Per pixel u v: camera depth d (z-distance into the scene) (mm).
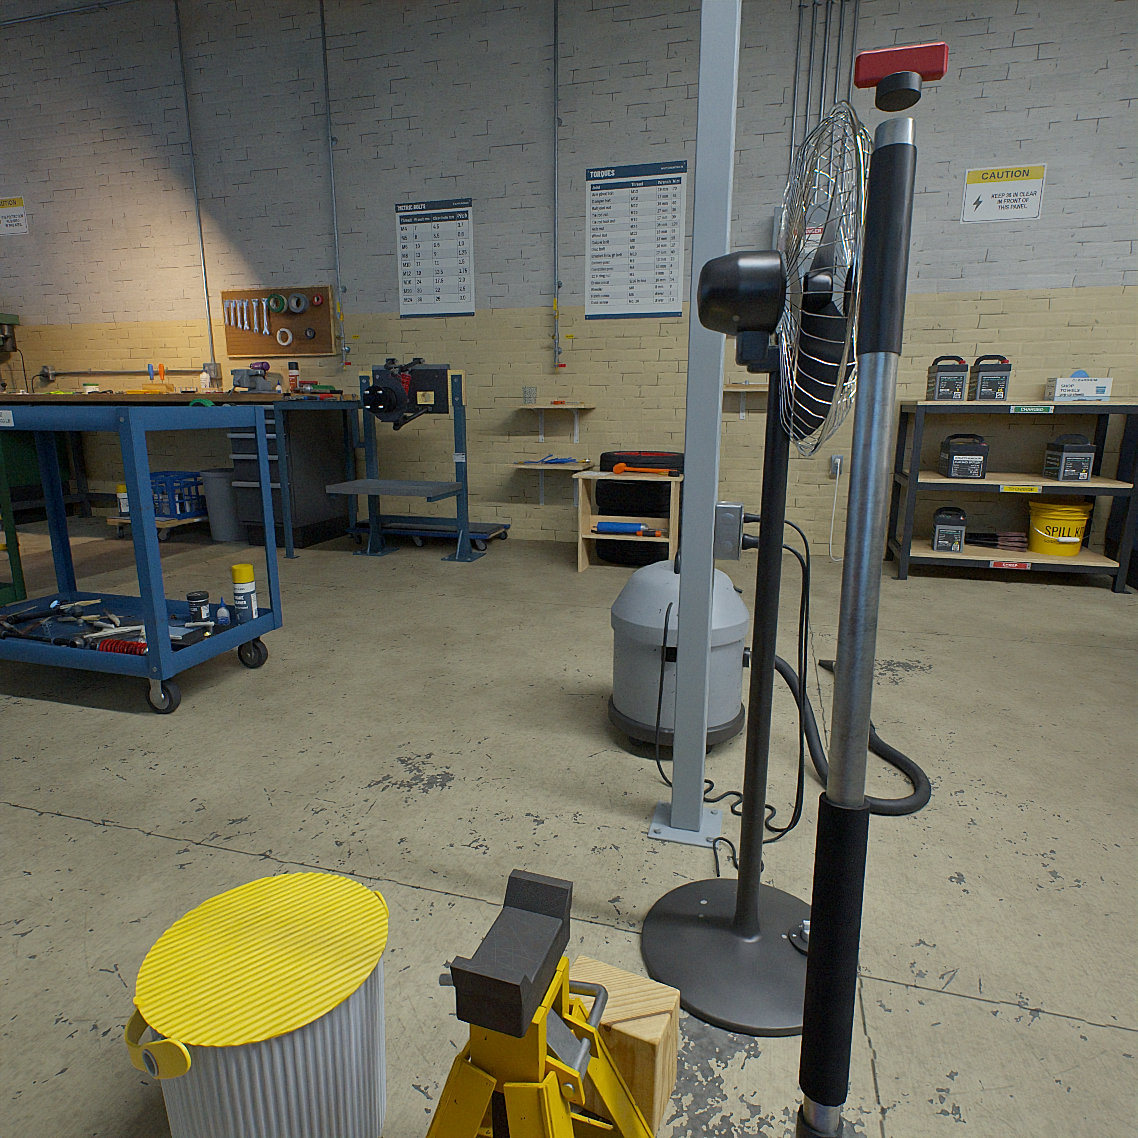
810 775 1703
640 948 1163
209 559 4031
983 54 3455
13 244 5237
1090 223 3479
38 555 4132
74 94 4843
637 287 4109
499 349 4410
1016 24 3397
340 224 4521
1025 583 3513
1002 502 3834
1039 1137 864
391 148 4332
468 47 4091
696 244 1235
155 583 1891
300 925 853
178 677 2305
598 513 4053
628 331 4178
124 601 2561
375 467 4117
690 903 1230
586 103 3983
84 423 1832
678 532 3908
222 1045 696
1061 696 2162
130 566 3858
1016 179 3519
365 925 854
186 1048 696
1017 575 3675
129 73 4700
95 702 2113
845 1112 895
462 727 1952
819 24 3610
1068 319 3584
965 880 1329
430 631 2769
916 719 2004
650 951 1135
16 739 1881
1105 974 1111
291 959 801
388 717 2014
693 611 1372
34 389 5465
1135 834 1471
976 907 1258
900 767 1722
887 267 579
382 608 3077
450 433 4614
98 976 1105
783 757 1789
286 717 2013
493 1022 585
